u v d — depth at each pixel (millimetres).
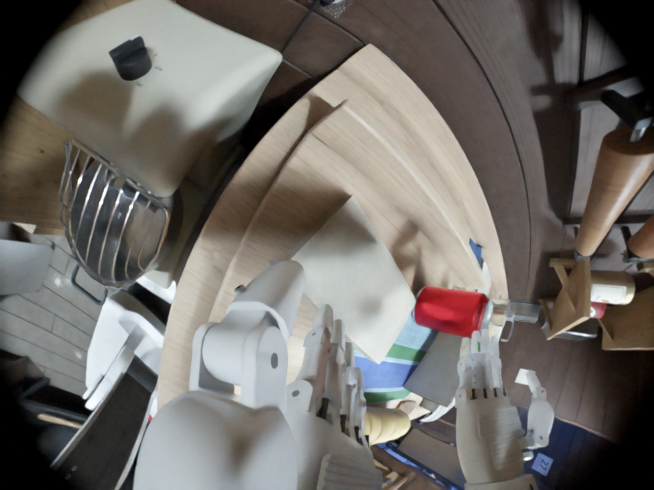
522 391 592
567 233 225
